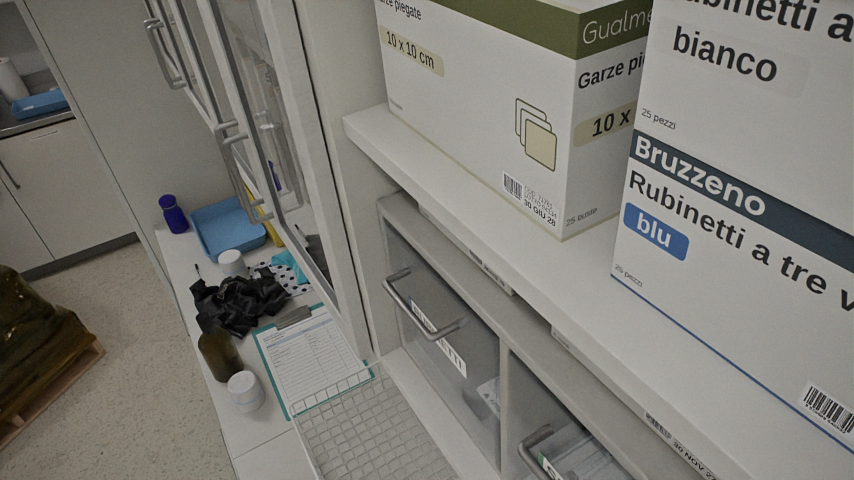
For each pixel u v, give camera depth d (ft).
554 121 1.016
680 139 0.796
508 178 1.231
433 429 2.085
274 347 4.814
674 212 0.862
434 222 1.775
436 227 1.778
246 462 4.007
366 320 2.344
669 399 0.848
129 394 8.314
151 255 6.625
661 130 0.820
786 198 0.687
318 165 1.827
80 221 10.323
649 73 0.800
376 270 2.106
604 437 1.175
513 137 1.154
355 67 1.641
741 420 0.810
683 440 0.846
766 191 0.708
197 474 7.205
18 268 10.188
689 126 0.774
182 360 8.737
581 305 1.012
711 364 0.889
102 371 8.713
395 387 4.384
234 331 4.988
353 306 2.239
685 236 0.862
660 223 0.897
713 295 0.860
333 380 4.484
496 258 1.158
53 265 10.756
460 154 1.390
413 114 1.544
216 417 7.857
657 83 0.794
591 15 0.876
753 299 0.798
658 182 0.867
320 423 4.186
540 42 0.967
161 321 9.457
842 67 0.578
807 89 0.617
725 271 0.822
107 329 9.428
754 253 0.766
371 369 4.550
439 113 1.404
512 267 1.112
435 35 1.273
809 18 0.588
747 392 0.844
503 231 1.198
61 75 5.248
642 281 0.989
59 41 5.100
